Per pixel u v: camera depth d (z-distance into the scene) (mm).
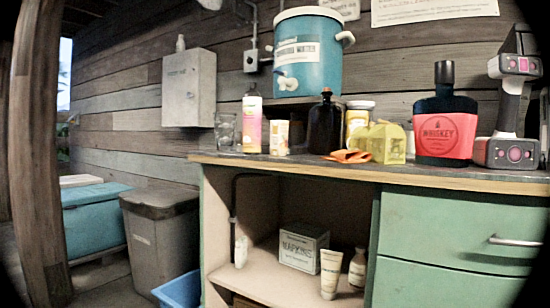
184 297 1212
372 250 570
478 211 440
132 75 2080
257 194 1140
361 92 1105
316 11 895
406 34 991
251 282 849
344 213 1145
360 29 1090
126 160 2176
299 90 926
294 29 920
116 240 1805
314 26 902
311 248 903
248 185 1078
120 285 1467
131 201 1241
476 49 857
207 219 880
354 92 1120
